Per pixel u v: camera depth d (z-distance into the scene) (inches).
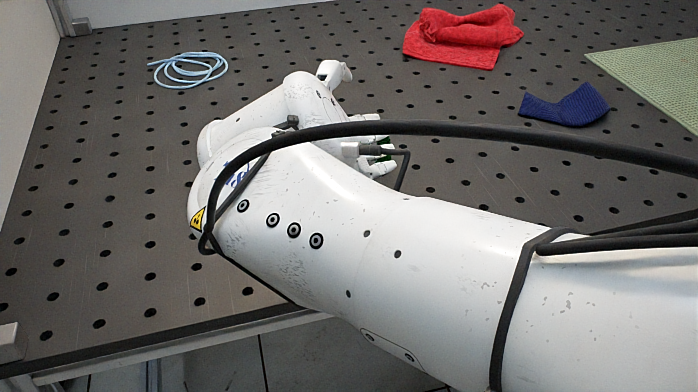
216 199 9.40
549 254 7.41
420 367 9.19
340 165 11.53
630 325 6.48
